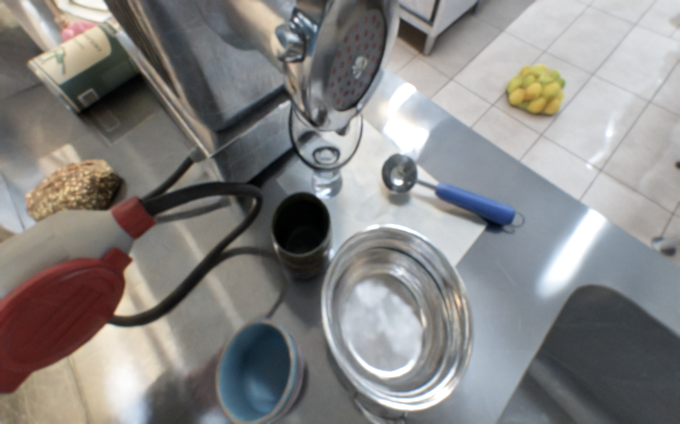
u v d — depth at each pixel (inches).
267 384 13.12
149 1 9.92
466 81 74.67
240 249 16.70
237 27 10.51
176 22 10.60
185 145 20.36
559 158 62.96
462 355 10.76
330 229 13.53
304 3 7.11
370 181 18.78
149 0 9.91
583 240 16.78
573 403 21.62
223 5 10.22
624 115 68.02
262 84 14.69
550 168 61.83
